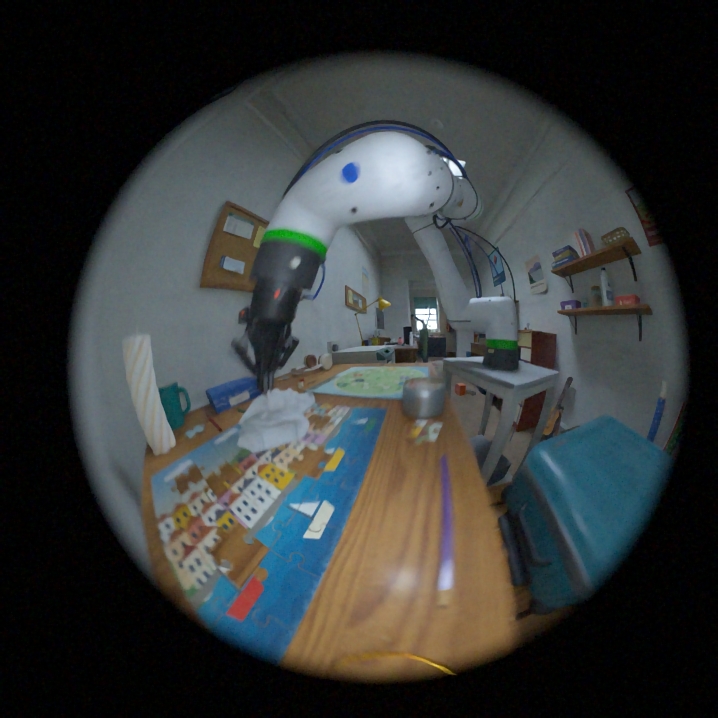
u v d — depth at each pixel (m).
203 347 0.262
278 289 0.144
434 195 0.074
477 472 0.111
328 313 1.094
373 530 0.070
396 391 0.374
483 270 2.030
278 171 0.229
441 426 0.206
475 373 0.419
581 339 0.402
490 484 0.420
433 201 0.084
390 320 3.184
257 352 0.173
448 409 0.262
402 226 1.864
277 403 0.218
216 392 0.227
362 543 0.058
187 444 0.090
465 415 1.472
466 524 0.060
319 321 0.985
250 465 0.114
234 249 0.282
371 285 2.248
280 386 0.456
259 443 0.154
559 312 0.531
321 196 0.078
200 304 0.224
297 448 0.166
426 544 0.053
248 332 0.147
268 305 0.146
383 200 0.074
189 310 0.187
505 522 0.135
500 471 0.407
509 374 0.332
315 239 0.132
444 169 0.051
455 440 0.173
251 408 0.219
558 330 0.671
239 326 0.411
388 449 0.176
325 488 0.109
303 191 0.075
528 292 1.020
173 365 0.149
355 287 1.605
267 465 0.123
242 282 0.375
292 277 0.140
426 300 5.711
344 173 0.051
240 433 0.164
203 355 0.263
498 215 0.930
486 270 1.918
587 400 0.330
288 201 0.087
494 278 1.729
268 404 0.204
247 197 0.199
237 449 0.132
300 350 0.807
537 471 0.134
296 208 0.094
